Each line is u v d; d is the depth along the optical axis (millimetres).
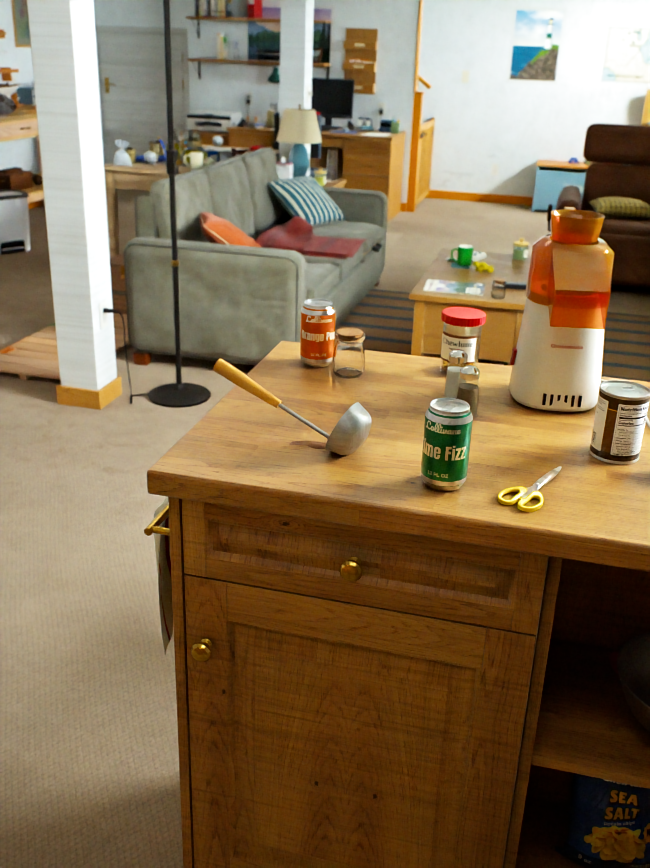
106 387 4018
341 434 1349
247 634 1440
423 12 8975
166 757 2097
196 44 8726
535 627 1295
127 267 4355
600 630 1668
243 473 1329
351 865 1564
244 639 1444
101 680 2338
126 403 4071
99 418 3905
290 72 6330
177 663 1491
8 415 3903
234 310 4276
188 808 1611
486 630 1319
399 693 1401
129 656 2431
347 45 8313
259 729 1501
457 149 9376
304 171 6345
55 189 3669
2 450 3581
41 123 3578
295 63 6299
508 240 7692
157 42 8816
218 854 1636
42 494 3255
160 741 2144
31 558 2862
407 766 1451
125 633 2522
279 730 1491
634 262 5931
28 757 2084
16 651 2435
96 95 3640
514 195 9402
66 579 2759
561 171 8795
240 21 8544
